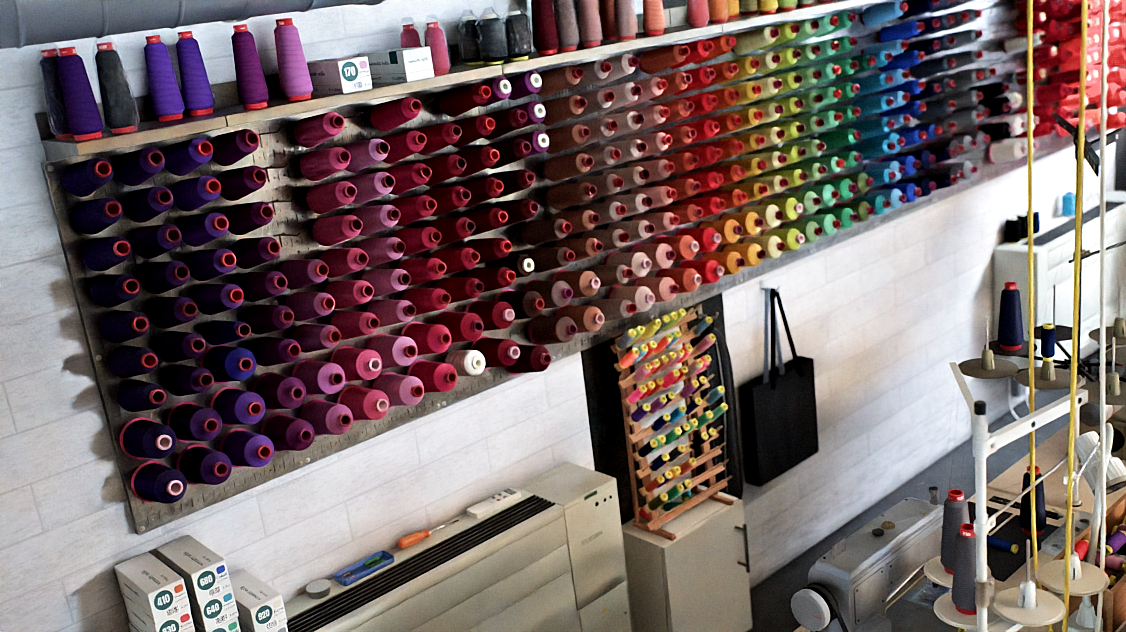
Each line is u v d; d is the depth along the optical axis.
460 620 2.800
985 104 4.382
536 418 3.146
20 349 2.190
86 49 2.195
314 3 2.178
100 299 2.197
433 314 2.828
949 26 4.072
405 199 2.616
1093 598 2.272
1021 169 4.891
